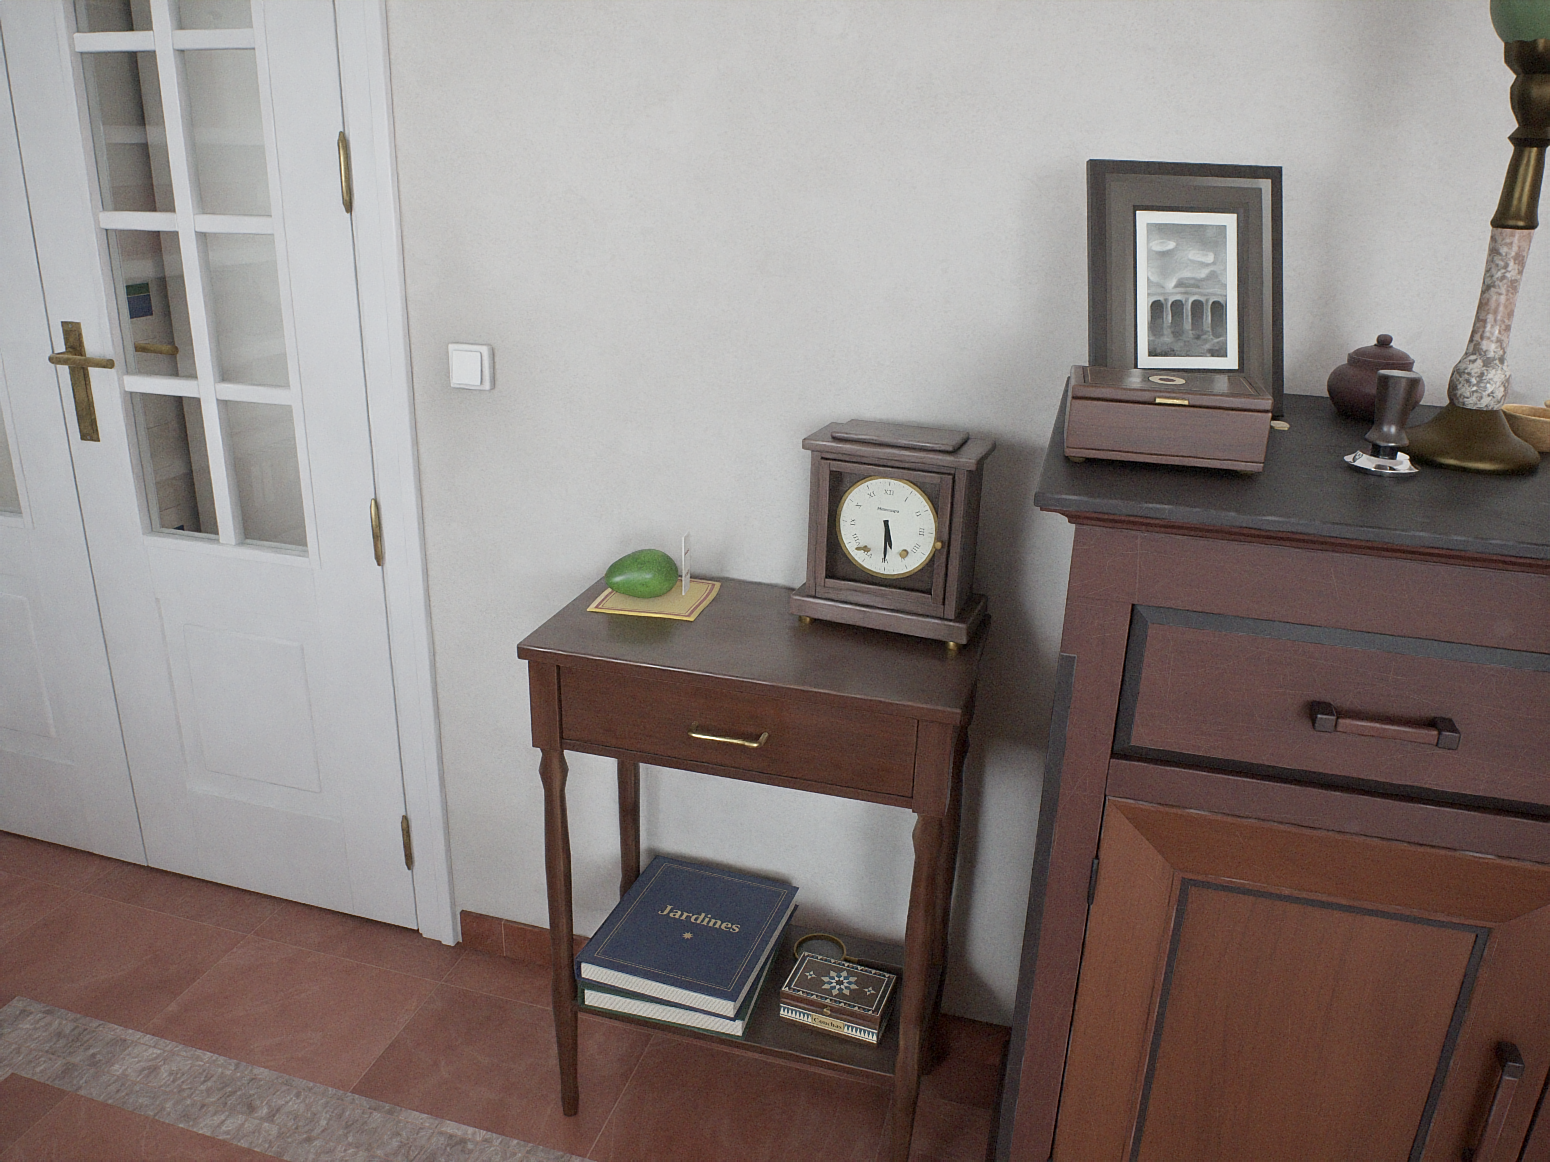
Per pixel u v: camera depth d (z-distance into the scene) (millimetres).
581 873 1975
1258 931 1069
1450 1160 1082
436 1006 1946
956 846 1681
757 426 1626
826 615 1516
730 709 1415
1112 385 1017
